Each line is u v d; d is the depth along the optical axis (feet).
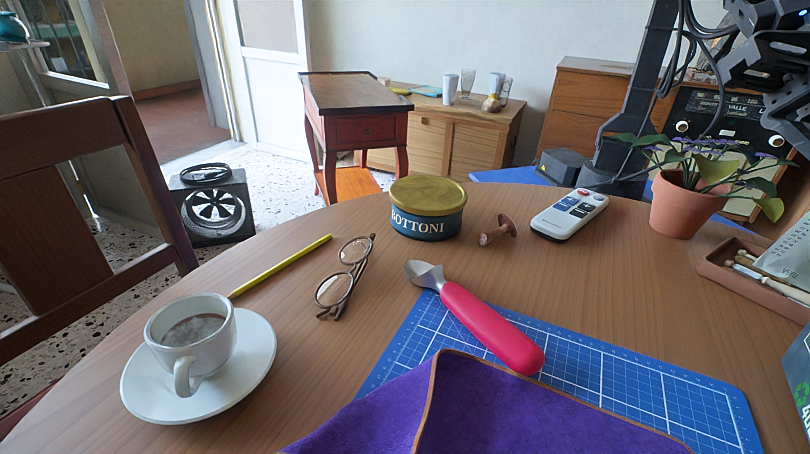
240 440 0.919
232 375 1.031
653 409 1.035
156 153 8.452
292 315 1.269
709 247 1.751
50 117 1.871
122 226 5.986
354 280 1.386
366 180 6.688
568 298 1.409
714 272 1.519
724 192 1.711
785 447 0.971
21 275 1.879
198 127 10.018
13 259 1.842
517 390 1.048
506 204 2.008
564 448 0.926
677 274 1.566
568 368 1.135
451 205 1.635
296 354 1.138
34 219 1.890
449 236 1.698
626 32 6.383
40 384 3.665
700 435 0.980
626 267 1.589
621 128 2.436
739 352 1.230
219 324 1.089
